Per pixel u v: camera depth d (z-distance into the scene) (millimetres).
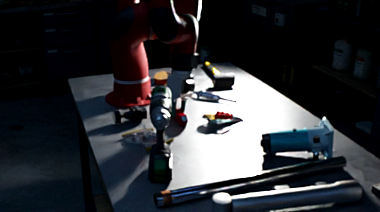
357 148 1280
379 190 1043
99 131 1506
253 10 3834
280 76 4044
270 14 3564
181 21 1344
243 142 1364
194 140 1398
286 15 3319
